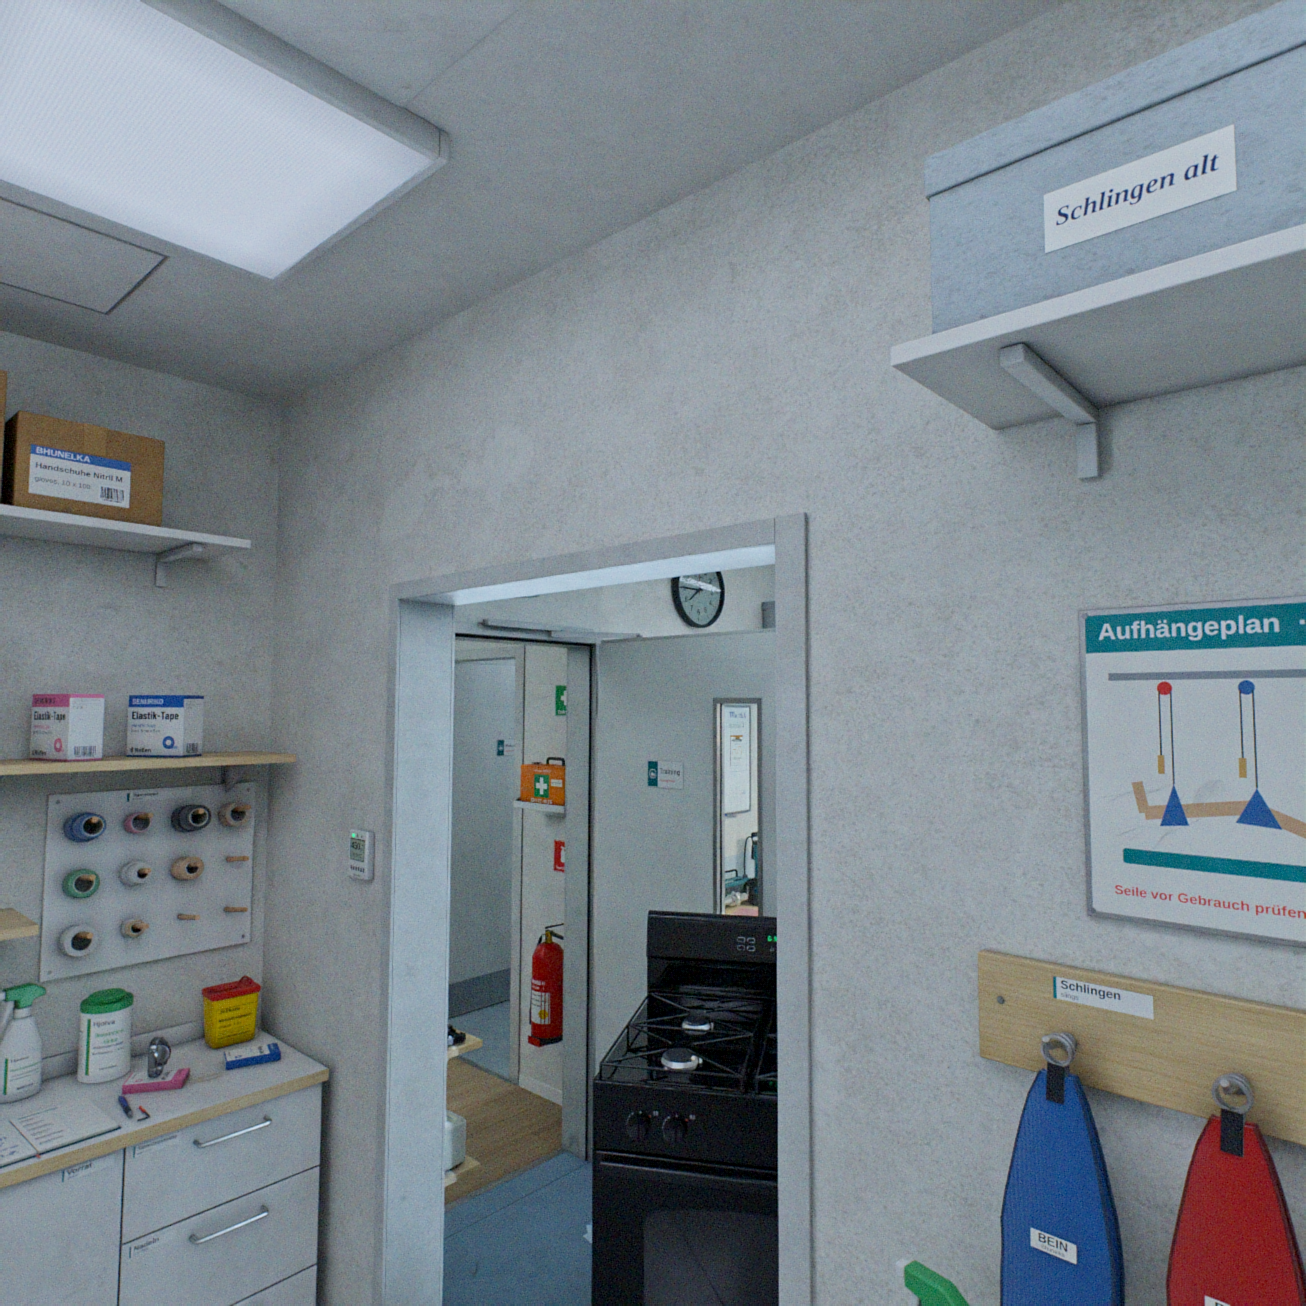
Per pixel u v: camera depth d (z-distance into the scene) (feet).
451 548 6.624
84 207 5.033
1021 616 3.739
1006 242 2.918
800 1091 4.311
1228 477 3.255
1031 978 3.571
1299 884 3.026
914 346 3.071
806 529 4.480
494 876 17.555
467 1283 9.011
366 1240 6.926
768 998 8.482
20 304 6.596
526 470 6.062
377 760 7.182
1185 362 3.086
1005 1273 3.376
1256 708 3.135
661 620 12.925
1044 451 3.710
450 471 6.685
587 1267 9.275
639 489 5.316
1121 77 2.691
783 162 4.711
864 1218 4.084
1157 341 2.910
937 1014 3.898
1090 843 3.485
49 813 7.110
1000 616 3.800
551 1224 10.044
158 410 7.908
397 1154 6.836
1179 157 2.582
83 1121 6.259
